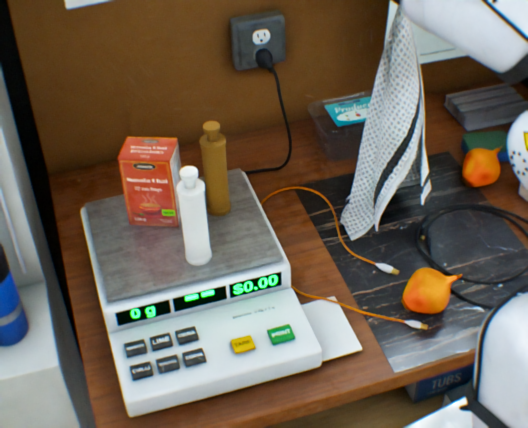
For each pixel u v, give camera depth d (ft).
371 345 4.139
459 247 4.658
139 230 4.331
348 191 5.073
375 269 4.548
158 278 4.054
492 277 4.465
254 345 3.921
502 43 2.340
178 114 5.339
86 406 5.643
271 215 4.930
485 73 5.940
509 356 2.443
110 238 4.290
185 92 5.250
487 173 4.921
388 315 4.285
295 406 3.871
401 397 6.647
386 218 4.870
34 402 4.306
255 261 4.125
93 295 4.468
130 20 4.807
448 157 5.307
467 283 4.438
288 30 5.197
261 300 4.180
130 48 4.925
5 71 4.900
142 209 4.278
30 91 4.886
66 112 5.061
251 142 5.502
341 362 4.063
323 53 5.392
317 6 5.150
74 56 4.837
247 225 4.334
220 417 3.833
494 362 2.516
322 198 5.029
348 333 4.155
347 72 5.551
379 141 4.267
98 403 3.910
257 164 5.316
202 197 3.877
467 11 2.423
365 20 5.328
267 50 5.040
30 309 4.487
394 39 4.076
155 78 5.115
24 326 4.299
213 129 4.063
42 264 4.748
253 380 3.902
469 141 5.264
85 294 4.475
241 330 4.031
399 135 4.166
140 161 4.071
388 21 4.945
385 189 4.339
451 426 3.760
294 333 4.005
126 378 3.820
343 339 4.126
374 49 5.498
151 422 3.820
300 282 4.497
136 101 5.176
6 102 4.660
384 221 4.850
